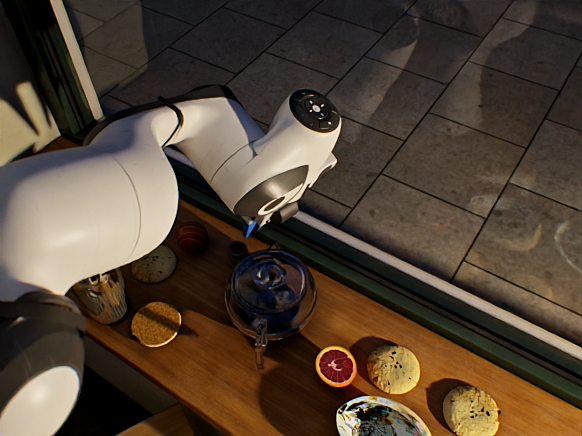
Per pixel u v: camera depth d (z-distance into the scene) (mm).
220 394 967
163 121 618
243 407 952
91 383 1594
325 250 1112
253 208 693
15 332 369
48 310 385
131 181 473
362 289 1075
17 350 362
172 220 521
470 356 996
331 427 926
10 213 395
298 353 1010
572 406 934
